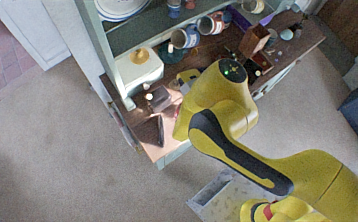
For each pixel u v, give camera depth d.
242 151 0.412
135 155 1.766
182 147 1.348
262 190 1.034
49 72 1.960
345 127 1.982
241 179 1.048
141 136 0.936
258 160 0.397
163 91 0.920
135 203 1.637
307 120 1.975
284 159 0.392
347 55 2.320
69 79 1.949
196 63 1.074
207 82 0.497
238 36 1.152
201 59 1.084
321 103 2.052
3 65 1.955
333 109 2.041
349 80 2.122
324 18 2.426
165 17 0.749
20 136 1.729
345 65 2.260
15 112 1.799
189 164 1.772
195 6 0.777
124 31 0.718
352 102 1.811
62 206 1.572
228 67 0.471
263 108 1.983
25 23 1.412
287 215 0.651
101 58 0.790
